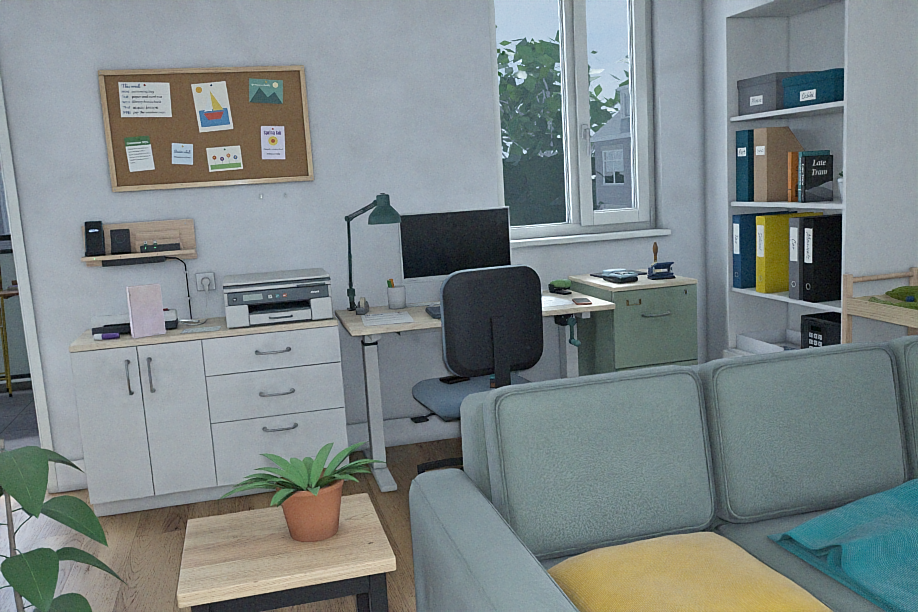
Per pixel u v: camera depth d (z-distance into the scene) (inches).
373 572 65.87
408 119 157.37
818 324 128.69
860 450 81.61
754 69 141.83
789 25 142.07
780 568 72.38
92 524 65.66
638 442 76.41
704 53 170.31
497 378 124.20
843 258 117.52
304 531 69.64
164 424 135.26
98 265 146.44
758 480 79.03
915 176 118.32
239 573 65.04
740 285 143.31
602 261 171.47
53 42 140.42
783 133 133.96
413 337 163.42
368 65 154.13
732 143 142.68
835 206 118.87
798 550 73.03
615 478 75.30
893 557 68.88
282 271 149.24
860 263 117.96
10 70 139.36
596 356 157.18
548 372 171.78
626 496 75.35
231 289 135.61
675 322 151.40
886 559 68.67
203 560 67.72
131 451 134.52
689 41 169.73
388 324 136.86
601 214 172.23
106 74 142.44
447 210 154.03
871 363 82.83
